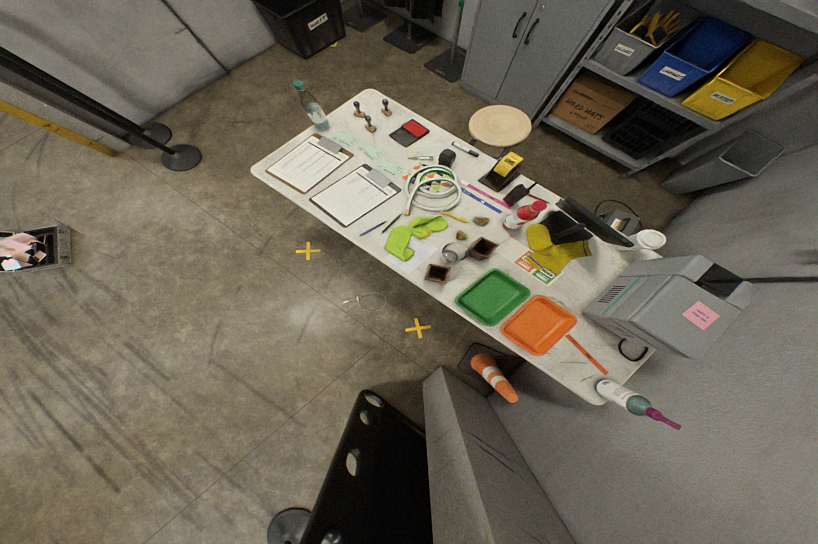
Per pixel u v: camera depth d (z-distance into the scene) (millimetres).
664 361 862
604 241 784
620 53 1137
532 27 1225
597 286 818
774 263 881
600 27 1141
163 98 1757
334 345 1479
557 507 720
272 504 1314
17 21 1169
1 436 1383
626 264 833
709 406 669
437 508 616
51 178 1709
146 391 1429
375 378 1441
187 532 1289
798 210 998
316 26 1751
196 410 1408
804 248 850
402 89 1855
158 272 1572
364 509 652
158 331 1498
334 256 1592
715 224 1287
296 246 1606
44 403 1417
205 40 1661
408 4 1670
